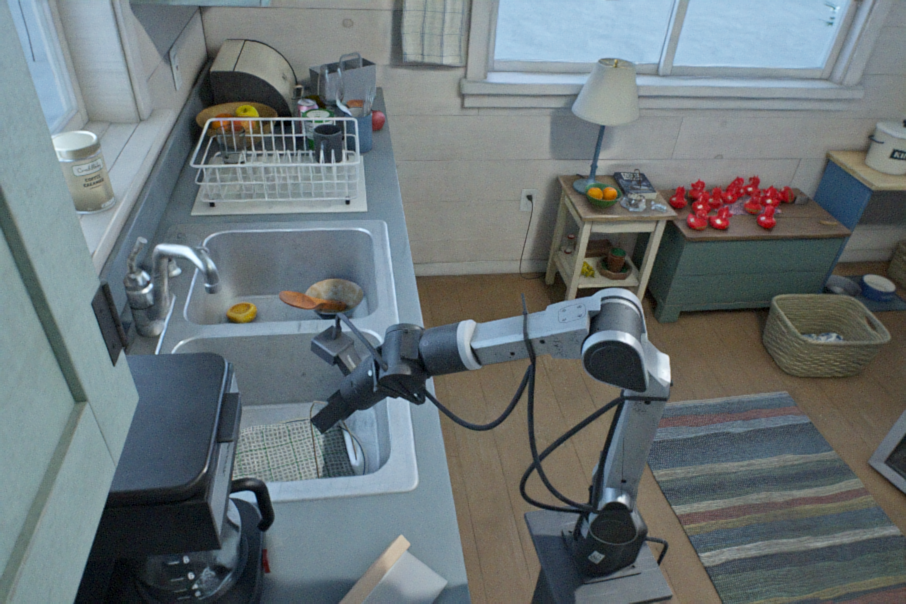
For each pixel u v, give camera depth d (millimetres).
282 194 1719
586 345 653
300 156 1741
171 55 1798
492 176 2773
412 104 2528
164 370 722
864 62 2659
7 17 323
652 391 686
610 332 643
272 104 2049
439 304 2876
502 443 2257
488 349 712
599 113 2355
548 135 2690
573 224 2988
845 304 2741
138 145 1409
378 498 984
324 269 1665
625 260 2826
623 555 884
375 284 1455
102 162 1151
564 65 2613
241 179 1654
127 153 1375
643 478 2168
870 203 3153
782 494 2138
